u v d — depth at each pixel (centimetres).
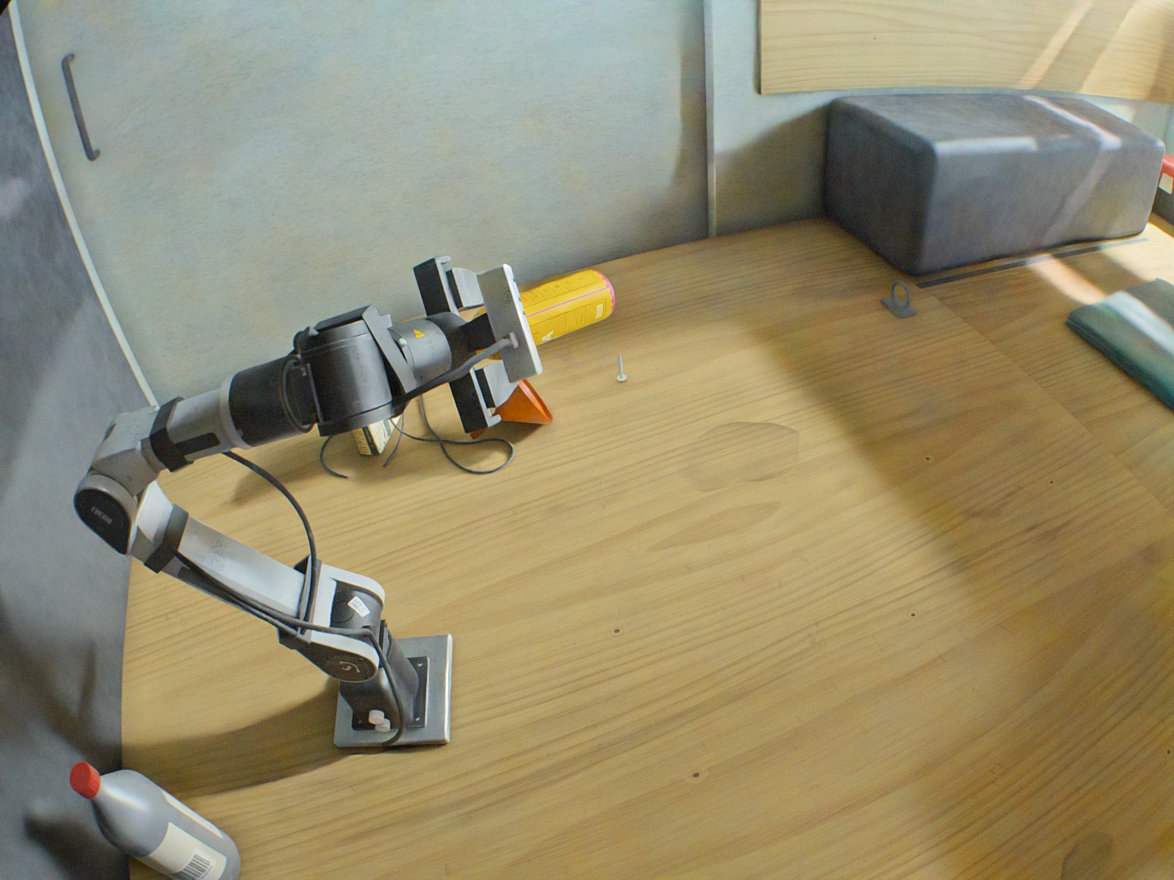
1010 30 132.6
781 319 124.2
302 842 63.5
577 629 82.5
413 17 96.4
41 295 74.0
